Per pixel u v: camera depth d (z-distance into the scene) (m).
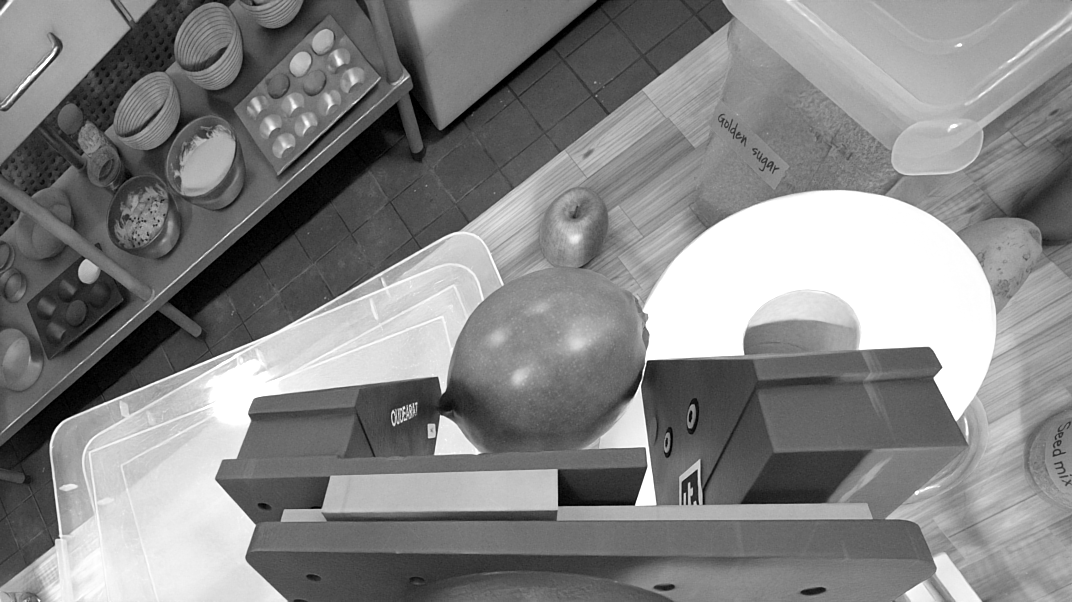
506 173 1.458
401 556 0.078
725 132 0.371
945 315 0.242
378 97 1.307
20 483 1.887
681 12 1.346
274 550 0.082
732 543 0.066
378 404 0.112
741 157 0.373
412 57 1.332
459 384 0.161
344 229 1.597
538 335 0.142
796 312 0.277
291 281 1.643
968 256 0.240
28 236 1.627
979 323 0.238
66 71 0.947
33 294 1.621
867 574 0.065
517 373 0.146
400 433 0.130
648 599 0.076
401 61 1.429
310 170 1.374
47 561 0.664
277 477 0.090
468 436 0.177
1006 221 0.357
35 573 0.669
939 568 0.366
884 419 0.074
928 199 0.414
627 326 0.144
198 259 1.442
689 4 1.342
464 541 0.075
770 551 0.064
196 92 1.479
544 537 0.072
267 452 0.099
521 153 1.448
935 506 0.401
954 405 0.239
